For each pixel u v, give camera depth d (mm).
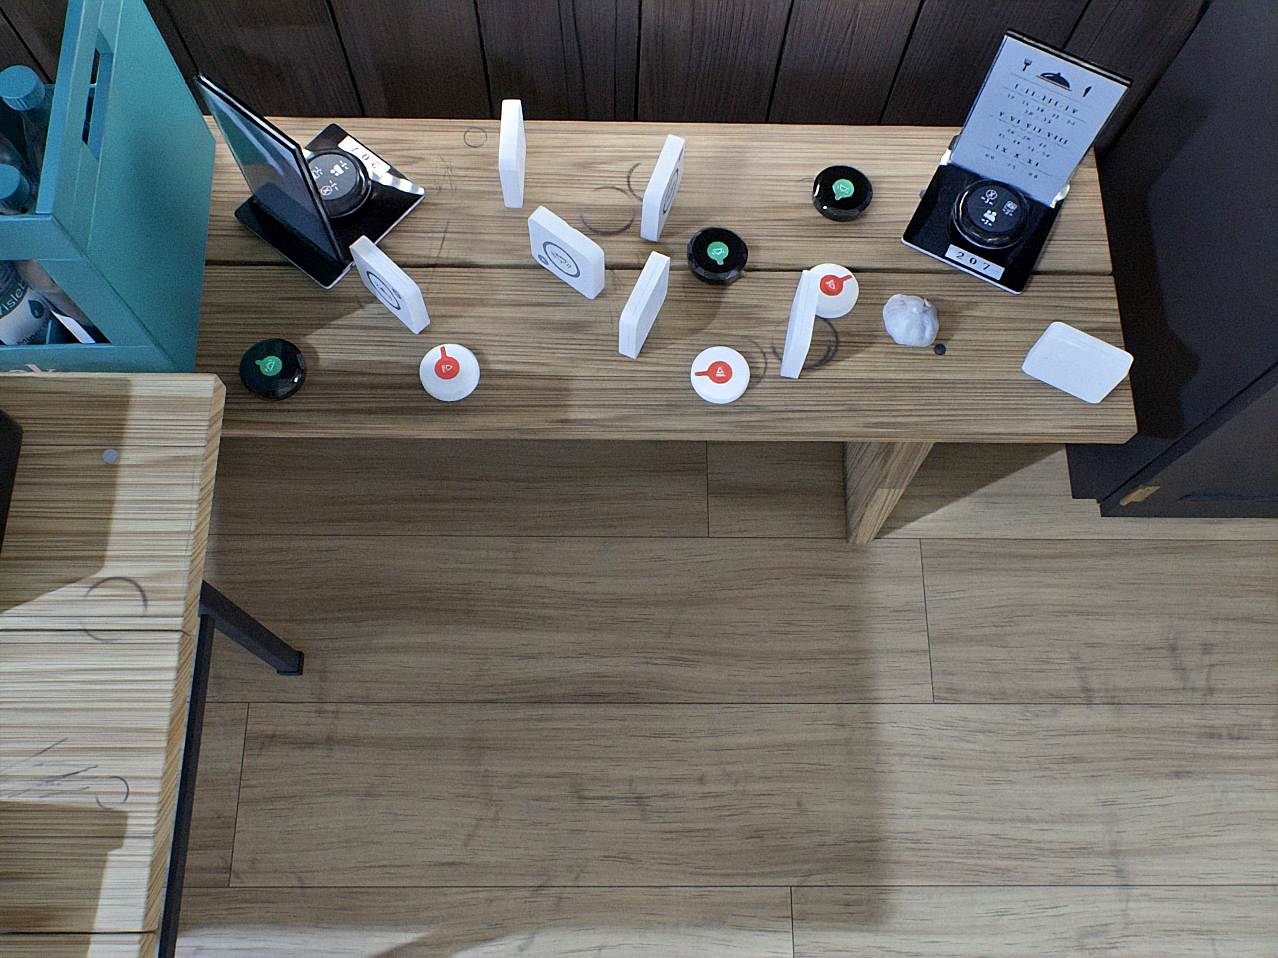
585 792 1513
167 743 802
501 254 1263
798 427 1205
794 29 1333
